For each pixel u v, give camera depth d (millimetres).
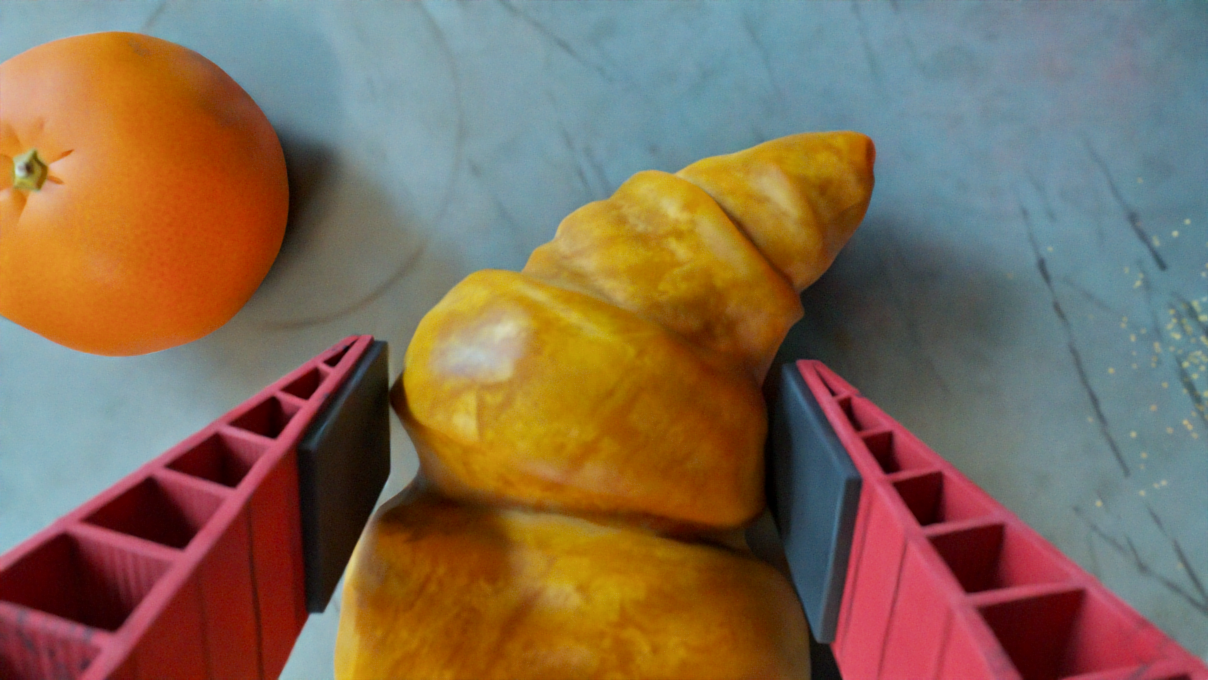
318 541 91
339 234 156
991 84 134
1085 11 132
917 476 86
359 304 155
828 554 91
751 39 142
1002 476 134
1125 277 130
